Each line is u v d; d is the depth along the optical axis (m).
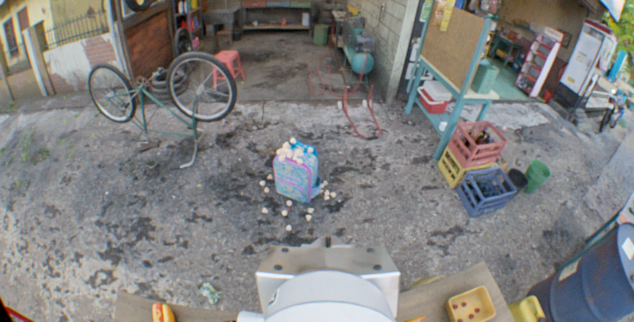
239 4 4.430
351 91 3.100
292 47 4.188
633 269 0.419
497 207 1.742
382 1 2.942
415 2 2.271
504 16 5.901
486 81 1.774
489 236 1.543
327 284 0.094
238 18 4.613
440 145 2.152
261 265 0.125
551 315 0.722
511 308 0.882
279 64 3.494
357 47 2.782
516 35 5.367
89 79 1.009
